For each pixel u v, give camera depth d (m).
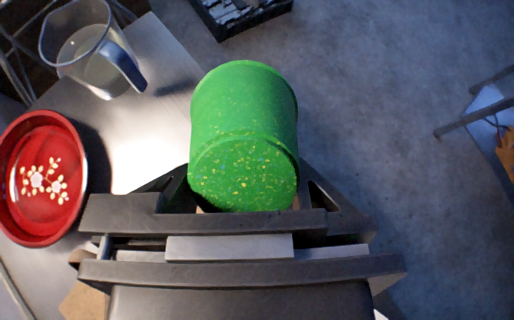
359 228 0.104
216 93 0.144
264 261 0.078
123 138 0.419
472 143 1.421
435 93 1.447
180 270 0.072
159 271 0.071
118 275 0.070
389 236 1.308
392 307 0.406
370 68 1.435
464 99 1.462
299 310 0.067
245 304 0.069
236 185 0.111
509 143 1.204
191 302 0.069
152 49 0.443
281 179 0.111
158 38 0.447
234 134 0.104
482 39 1.566
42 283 0.373
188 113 0.431
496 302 1.288
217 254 0.077
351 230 0.103
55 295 0.373
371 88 1.416
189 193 0.123
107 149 0.414
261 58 1.399
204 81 0.185
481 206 1.368
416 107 1.422
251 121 0.110
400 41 1.483
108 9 0.291
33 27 0.774
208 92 0.155
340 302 0.067
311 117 1.368
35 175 0.384
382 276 0.069
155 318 0.066
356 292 0.069
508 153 1.194
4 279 0.348
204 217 0.082
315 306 0.067
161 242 0.088
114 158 0.413
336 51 1.435
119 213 0.084
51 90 0.422
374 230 0.103
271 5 1.313
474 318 1.267
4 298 0.323
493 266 1.321
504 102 0.861
